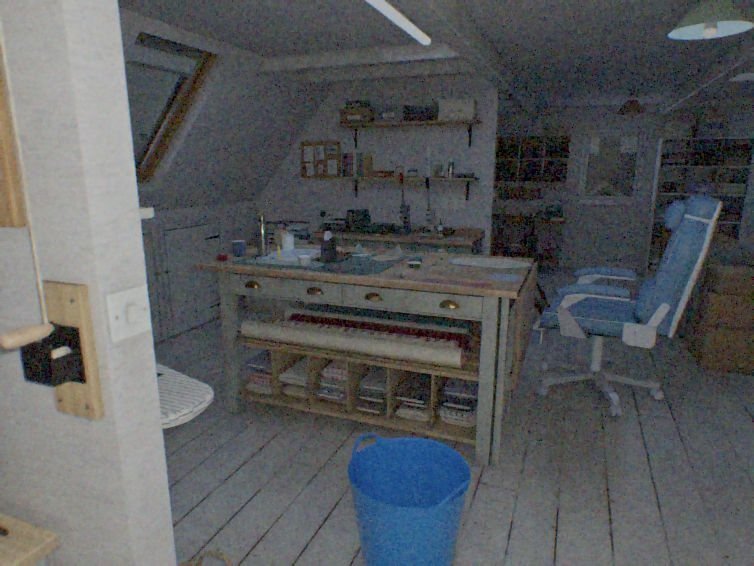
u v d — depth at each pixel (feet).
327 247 9.415
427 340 8.977
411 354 8.588
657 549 6.575
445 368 8.332
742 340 11.977
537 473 8.192
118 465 2.995
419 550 5.628
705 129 20.457
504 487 7.835
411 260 9.554
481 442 8.288
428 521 5.498
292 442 9.104
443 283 7.978
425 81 14.942
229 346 9.824
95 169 2.653
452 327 9.732
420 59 11.130
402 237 14.461
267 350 10.494
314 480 8.008
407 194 15.884
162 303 14.178
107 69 2.667
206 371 12.231
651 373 12.122
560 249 24.493
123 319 2.867
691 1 8.171
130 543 3.113
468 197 15.156
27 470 3.353
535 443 9.074
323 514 7.230
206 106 12.098
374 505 5.563
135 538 3.133
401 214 16.098
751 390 11.211
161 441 3.268
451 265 9.420
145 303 3.006
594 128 22.847
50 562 3.488
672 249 9.287
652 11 8.704
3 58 2.418
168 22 9.388
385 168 15.968
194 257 15.218
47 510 3.367
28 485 3.387
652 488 7.814
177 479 8.033
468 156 14.948
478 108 14.556
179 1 8.180
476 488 7.833
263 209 17.953
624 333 9.840
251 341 9.690
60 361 2.706
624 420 9.892
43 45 2.513
